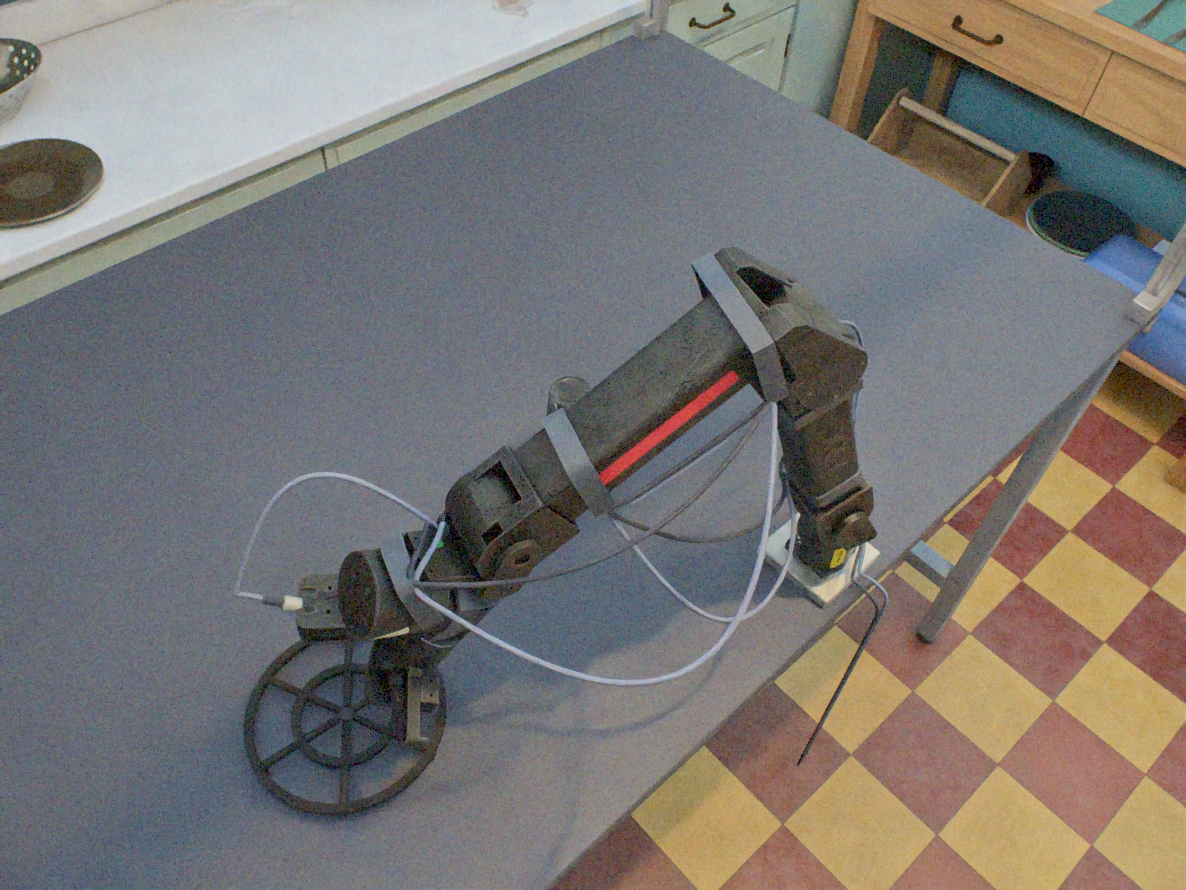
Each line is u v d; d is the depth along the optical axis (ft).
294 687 2.931
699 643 3.141
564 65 5.337
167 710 2.933
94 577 3.212
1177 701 6.346
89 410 3.663
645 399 2.120
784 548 3.328
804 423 2.417
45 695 2.949
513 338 3.987
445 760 2.868
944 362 3.991
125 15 5.557
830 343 2.123
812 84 7.994
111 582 3.203
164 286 4.107
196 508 3.400
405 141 4.832
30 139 4.714
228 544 3.312
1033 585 6.868
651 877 5.536
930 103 9.095
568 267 4.278
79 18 5.402
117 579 3.211
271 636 3.101
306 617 2.352
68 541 3.296
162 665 3.025
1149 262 7.254
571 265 4.287
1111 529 7.200
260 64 5.312
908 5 7.025
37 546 3.279
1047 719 6.232
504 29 5.646
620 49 5.466
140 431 3.608
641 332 4.037
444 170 4.693
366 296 4.113
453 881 2.657
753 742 6.064
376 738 2.902
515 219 4.476
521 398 3.781
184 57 5.329
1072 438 7.751
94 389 3.730
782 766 5.973
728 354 2.079
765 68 7.440
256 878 2.643
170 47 5.388
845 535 2.977
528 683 3.031
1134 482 7.492
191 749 2.861
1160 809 5.892
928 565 6.089
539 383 3.835
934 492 3.564
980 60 6.835
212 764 2.835
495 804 2.792
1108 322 4.181
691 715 2.985
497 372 3.864
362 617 2.194
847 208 4.620
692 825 5.729
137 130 4.883
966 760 6.040
